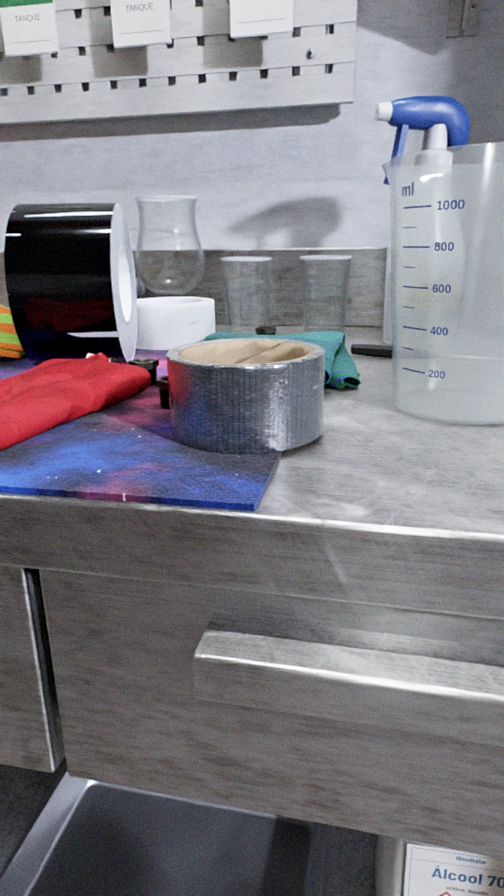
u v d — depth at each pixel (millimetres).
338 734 313
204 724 331
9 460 334
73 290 499
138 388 452
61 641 334
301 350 381
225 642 283
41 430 364
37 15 724
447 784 308
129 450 346
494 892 694
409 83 719
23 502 295
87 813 921
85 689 342
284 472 319
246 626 295
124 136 809
